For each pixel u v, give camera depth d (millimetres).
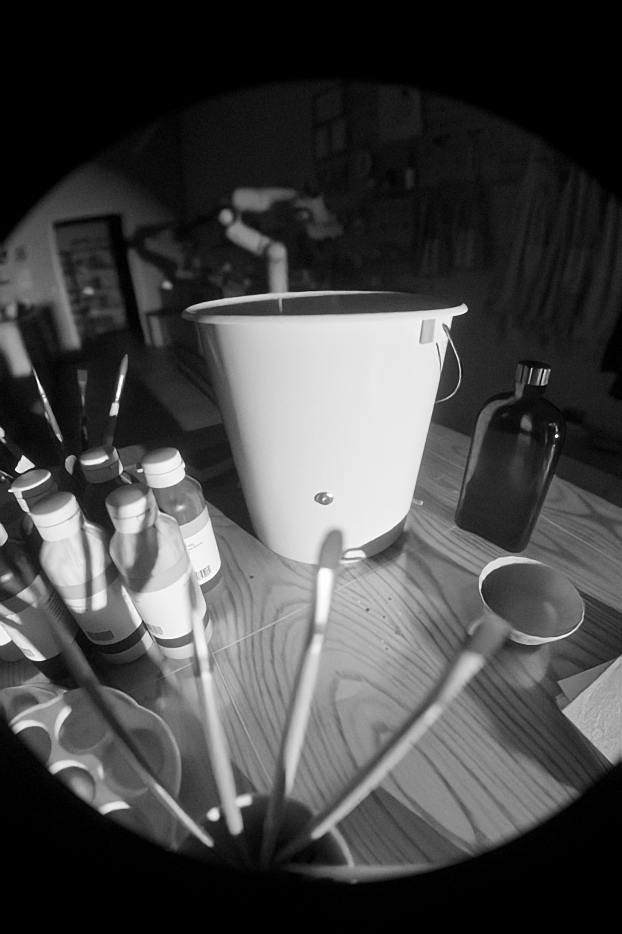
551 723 243
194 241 5000
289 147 2604
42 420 2593
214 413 2871
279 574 386
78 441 2488
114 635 272
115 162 4078
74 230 6661
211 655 304
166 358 4740
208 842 128
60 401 3348
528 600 334
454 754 231
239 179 3398
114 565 260
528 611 326
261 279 3689
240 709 264
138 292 5238
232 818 134
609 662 267
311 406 280
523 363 323
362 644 313
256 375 276
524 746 231
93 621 257
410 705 264
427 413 341
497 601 334
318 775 223
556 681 271
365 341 253
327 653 306
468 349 1998
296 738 136
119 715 222
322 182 2442
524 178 1301
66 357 4920
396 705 265
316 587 135
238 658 302
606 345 1404
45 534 222
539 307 1455
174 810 124
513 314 1629
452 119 1484
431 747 237
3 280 3453
